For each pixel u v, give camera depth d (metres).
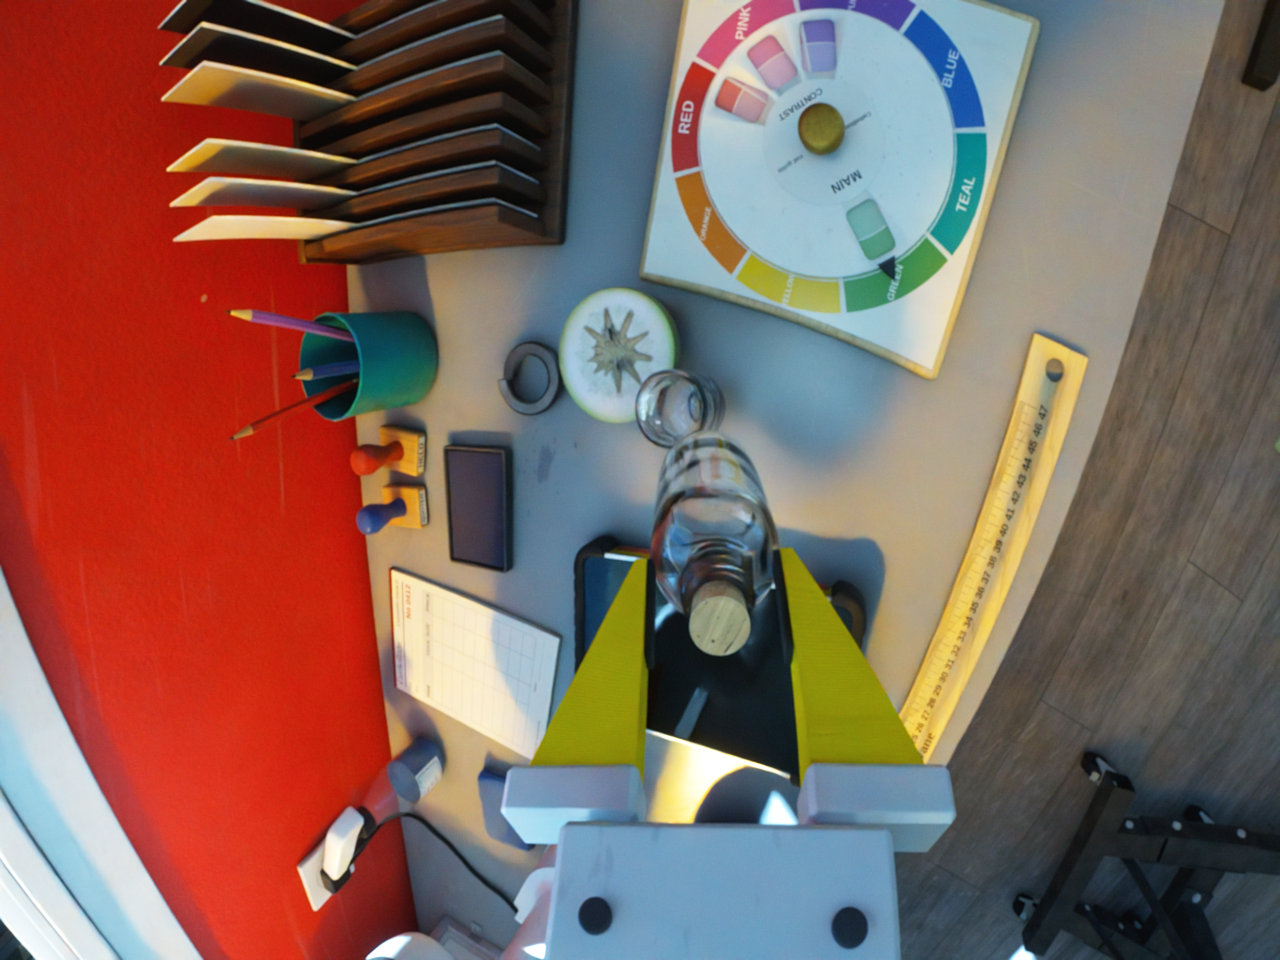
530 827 0.122
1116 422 0.466
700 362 0.284
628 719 0.119
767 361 0.262
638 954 0.086
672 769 0.482
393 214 0.274
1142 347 0.375
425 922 0.959
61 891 0.327
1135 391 0.418
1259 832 0.517
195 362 0.297
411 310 0.357
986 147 0.116
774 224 0.201
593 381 0.290
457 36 0.162
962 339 0.190
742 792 0.451
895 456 0.250
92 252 0.193
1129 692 0.651
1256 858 0.469
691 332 0.275
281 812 0.577
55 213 0.160
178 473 0.328
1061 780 0.825
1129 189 0.087
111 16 0.108
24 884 0.295
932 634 0.292
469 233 0.262
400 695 0.642
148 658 0.367
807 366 0.251
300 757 0.576
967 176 0.131
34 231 0.156
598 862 0.094
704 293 0.249
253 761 0.514
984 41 0.083
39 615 0.273
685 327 0.275
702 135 0.187
